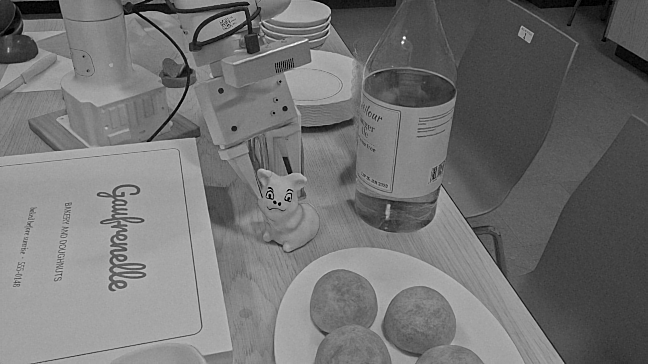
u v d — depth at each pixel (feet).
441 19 12.040
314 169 2.874
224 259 2.326
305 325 2.004
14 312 1.757
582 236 3.242
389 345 1.987
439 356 1.763
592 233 3.180
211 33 2.019
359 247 2.408
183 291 1.843
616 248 3.028
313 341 1.966
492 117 4.578
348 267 2.233
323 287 1.994
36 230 2.066
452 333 1.943
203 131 3.146
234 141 2.119
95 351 1.647
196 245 2.023
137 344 1.669
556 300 3.353
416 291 1.974
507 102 4.420
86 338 1.684
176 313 1.768
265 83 2.174
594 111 8.853
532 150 4.091
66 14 2.660
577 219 3.281
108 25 2.699
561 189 7.141
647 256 2.853
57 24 4.367
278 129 2.248
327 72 3.513
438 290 2.149
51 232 2.059
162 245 2.018
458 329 2.026
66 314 1.755
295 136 2.278
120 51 2.797
